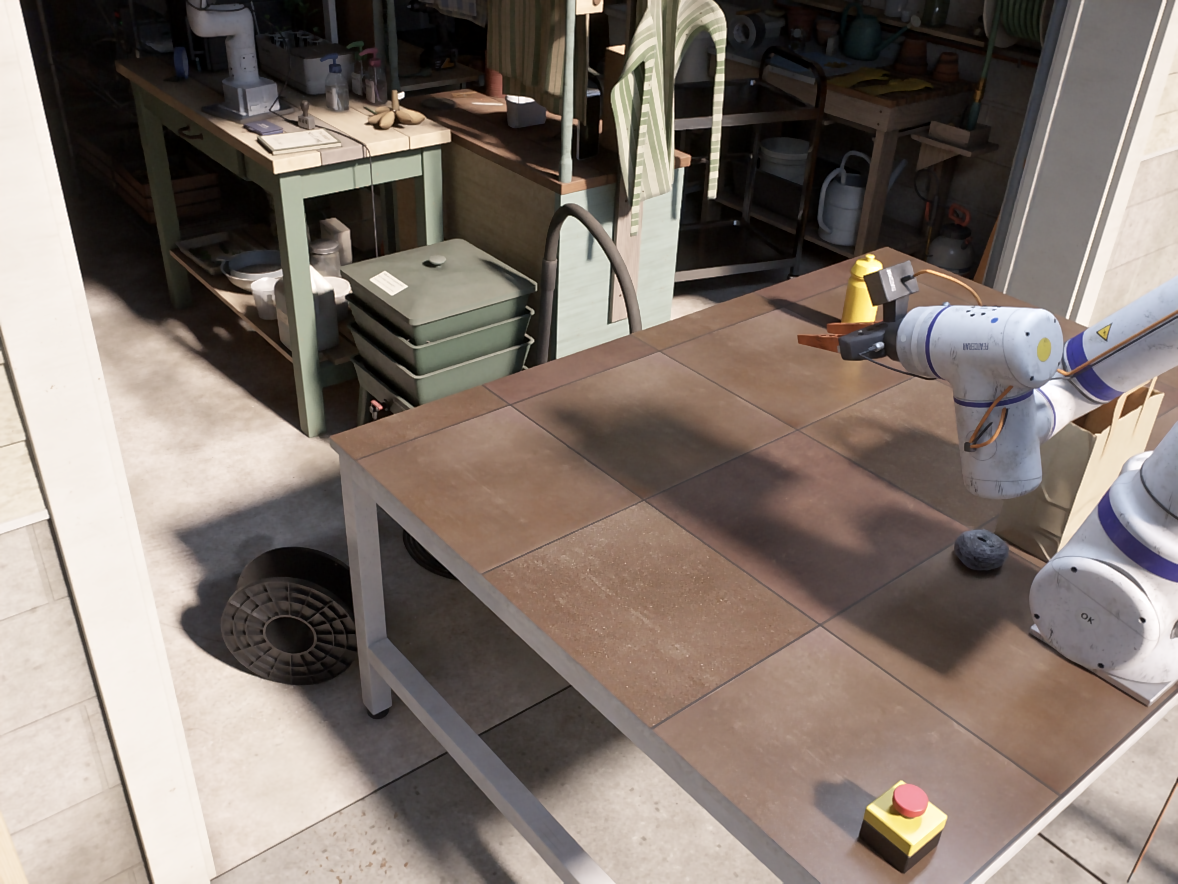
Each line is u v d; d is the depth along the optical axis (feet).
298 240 9.842
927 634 5.343
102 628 5.286
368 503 6.826
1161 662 4.998
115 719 5.578
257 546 9.416
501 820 7.117
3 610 5.039
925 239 14.630
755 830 4.366
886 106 12.779
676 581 5.606
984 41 13.344
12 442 4.689
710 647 5.201
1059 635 4.570
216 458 10.533
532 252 9.889
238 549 9.371
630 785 7.401
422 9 11.578
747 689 4.976
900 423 7.048
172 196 12.527
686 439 6.776
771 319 8.280
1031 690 5.046
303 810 7.119
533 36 9.285
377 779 7.356
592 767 7.519
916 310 4.846
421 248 10.163
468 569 5.686
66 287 4.451
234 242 12.952
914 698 4.972
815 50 14.765
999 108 13.604
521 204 9.790
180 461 10.464
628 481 6.358
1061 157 10.263
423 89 12.063
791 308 8.461
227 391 11.615
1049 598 4.539
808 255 15.483
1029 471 4.653
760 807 4.419
